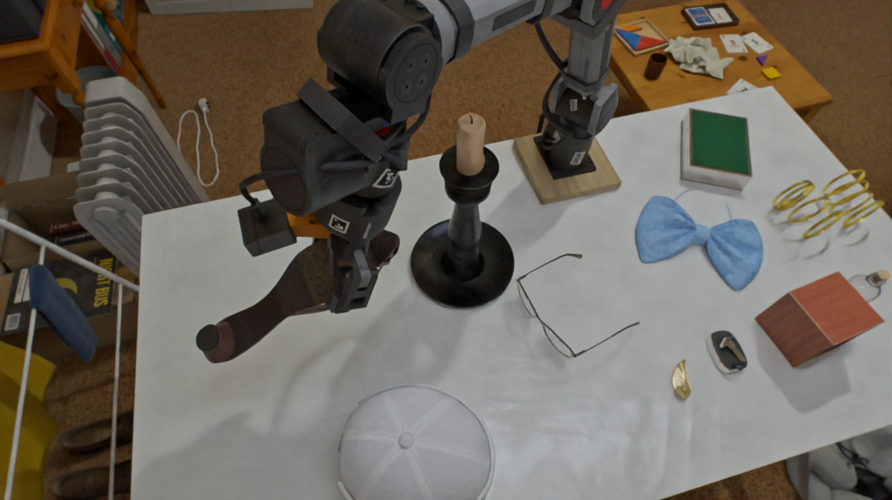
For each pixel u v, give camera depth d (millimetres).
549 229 834
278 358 718
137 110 1298
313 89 351
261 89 2167
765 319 732
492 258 803
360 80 348
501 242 811
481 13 390
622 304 763
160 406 682
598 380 703
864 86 2189
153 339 732
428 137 2025
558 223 840
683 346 729
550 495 627
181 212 850
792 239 825
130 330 1520
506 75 2218
